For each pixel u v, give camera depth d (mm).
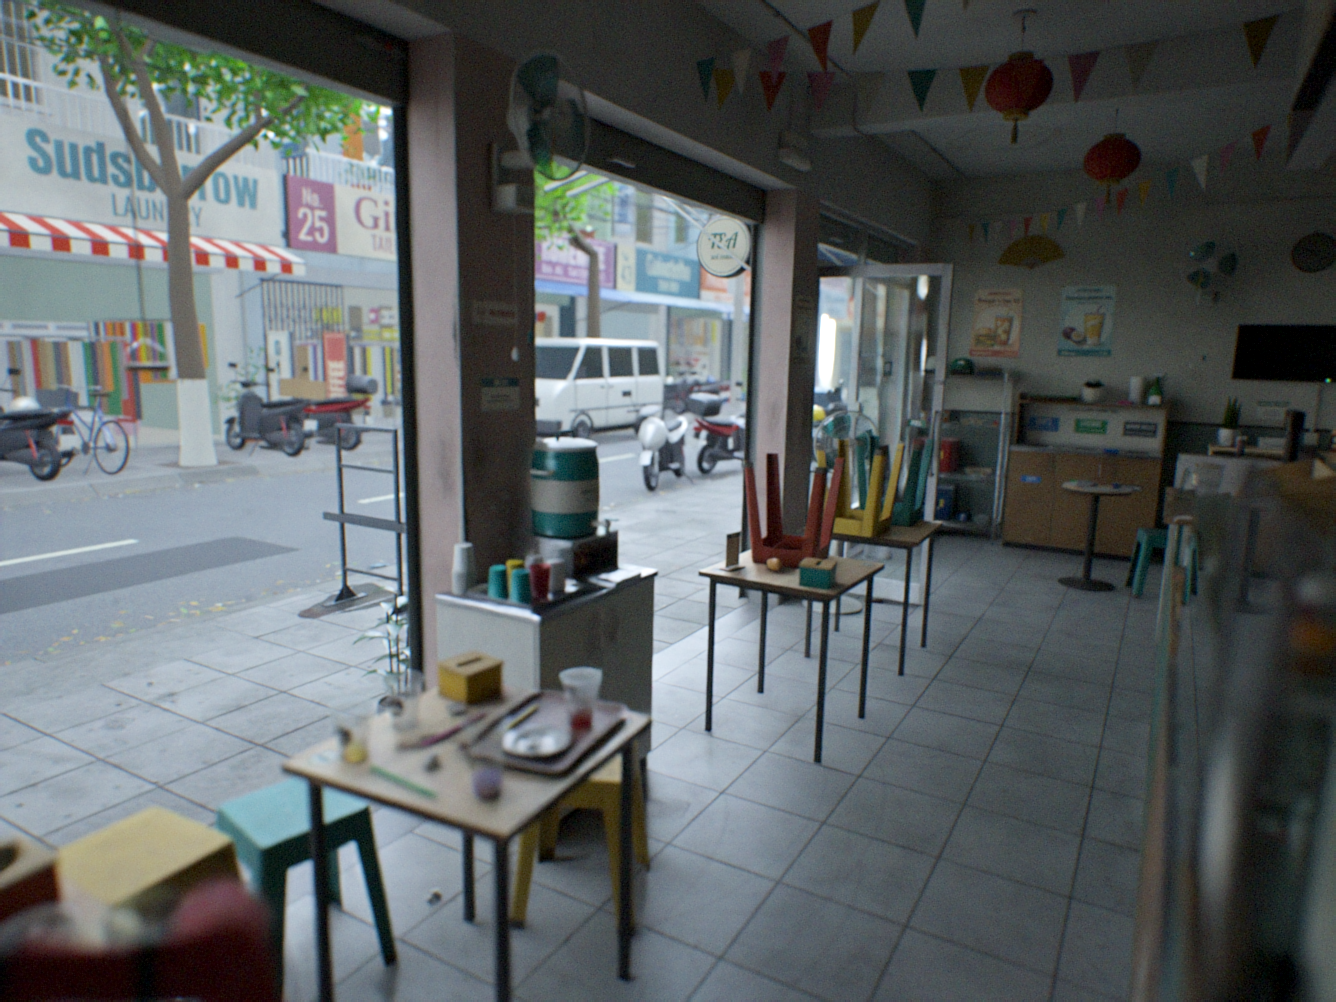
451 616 2858
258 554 7099
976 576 6482
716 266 5643
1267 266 6660
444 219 2826
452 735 2033
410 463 3111
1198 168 5077
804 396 5616
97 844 1822
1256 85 4146
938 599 5846
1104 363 7310
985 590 6100
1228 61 4143
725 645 4832
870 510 4301
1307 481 2116
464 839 2426
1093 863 2827
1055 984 2277
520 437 3194
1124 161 5228
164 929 867
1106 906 2607
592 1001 2178
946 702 4112
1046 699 4179
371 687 4126
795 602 5696
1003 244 7570
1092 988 2266
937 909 2573
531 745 1942
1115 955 2394
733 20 4151
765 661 4599
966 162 7069
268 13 2392
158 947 834
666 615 5354
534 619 2668
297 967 2272
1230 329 6835
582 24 3249
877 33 4274
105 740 3522
